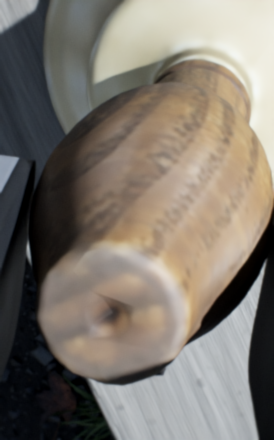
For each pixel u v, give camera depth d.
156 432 0.263
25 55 0.239
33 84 0.241
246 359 0.254
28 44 0.238
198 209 0.090
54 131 0.243
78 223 0.086
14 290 0.105
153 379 0.259
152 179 0.090
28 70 0.240
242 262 0.094
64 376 1.154
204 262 0.087
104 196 0.088
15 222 0.095
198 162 0.094
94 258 0.081
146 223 0.084
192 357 0.255
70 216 0.088
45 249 0.089
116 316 0.083
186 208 0.089
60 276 0.082
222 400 0.258
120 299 0.081
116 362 0.083
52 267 0.082
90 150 0.096
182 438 0.262
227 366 0.255
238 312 0.250
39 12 0.236
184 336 0.082
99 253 0.080
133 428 0.264
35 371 1.162
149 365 0.083
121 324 0.083
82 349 0.083
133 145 0.094
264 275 0.113
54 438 1.177
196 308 0.084
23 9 0.236
